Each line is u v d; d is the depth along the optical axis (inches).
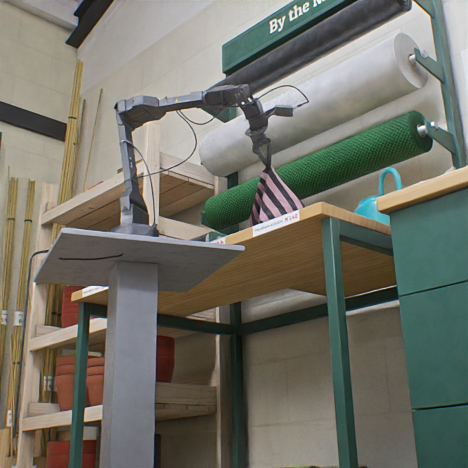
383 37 105.97
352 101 94.79
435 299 60.15
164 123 142.96
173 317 101.55
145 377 64.39
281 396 102.39
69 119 148.67
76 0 180.30
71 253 64.88
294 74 118.29
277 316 103.90
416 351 60.19
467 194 60.52
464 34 95.49
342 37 100.87
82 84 173.81
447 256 60.38
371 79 91.79
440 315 59.42
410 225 63.90
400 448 86.60
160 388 100.36
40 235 130.10
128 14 165.91
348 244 73.28
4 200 151.20
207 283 85.75
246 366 108.99
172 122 140.96
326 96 96.50
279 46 119.44
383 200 65.82
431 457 56.77
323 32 102.07
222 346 109.95
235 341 108.77
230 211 107.06
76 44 177.01
